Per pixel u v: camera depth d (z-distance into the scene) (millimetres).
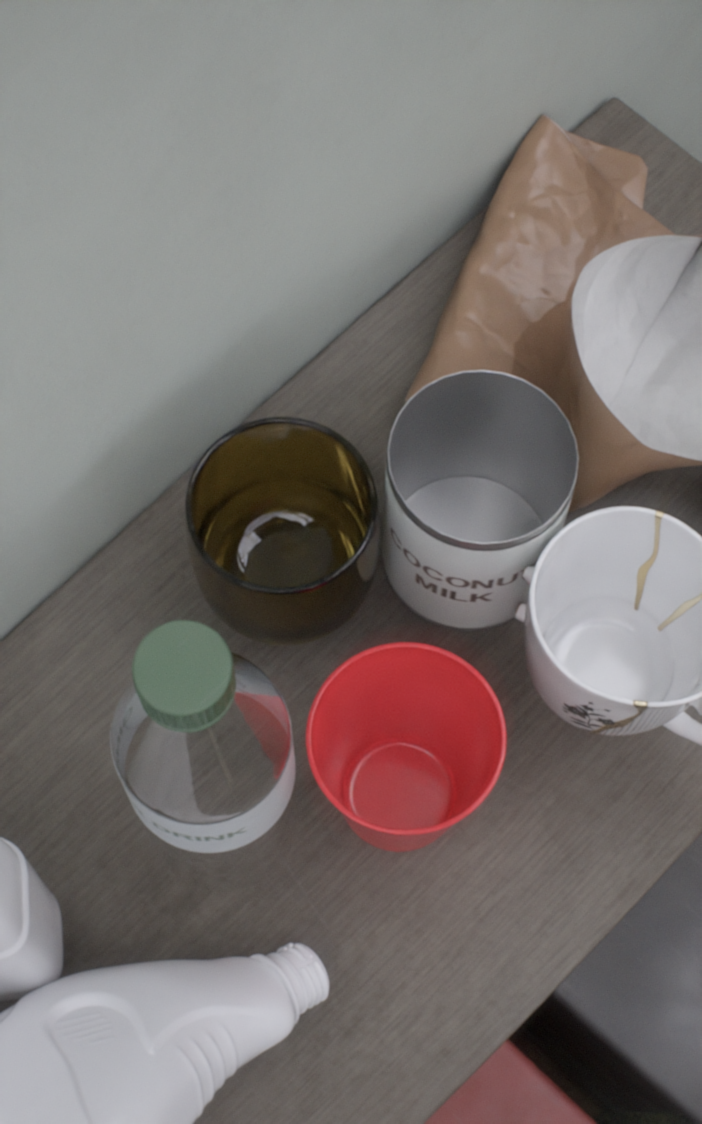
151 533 813
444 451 792
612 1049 1192
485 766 705
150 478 805
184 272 686
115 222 618
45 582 796
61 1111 620
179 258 675
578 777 772
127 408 734
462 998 738
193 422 797
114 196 604
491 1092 1175
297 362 841
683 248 840
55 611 800
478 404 753
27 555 760
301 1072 727
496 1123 1168
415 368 842
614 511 716
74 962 744
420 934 748
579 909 751
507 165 865
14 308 607
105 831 764
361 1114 721
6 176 544
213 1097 723
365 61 672
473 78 760
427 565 736
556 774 772
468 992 739
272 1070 728
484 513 814
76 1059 649
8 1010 680
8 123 524
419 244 852
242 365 794
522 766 774
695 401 812
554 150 846
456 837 763
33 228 579
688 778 771
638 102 945
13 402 654
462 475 820
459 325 822
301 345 830
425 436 768
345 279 814
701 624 745
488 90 782
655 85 946
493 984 740
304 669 790
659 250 824
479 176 848
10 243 574
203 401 789
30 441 687
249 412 840
